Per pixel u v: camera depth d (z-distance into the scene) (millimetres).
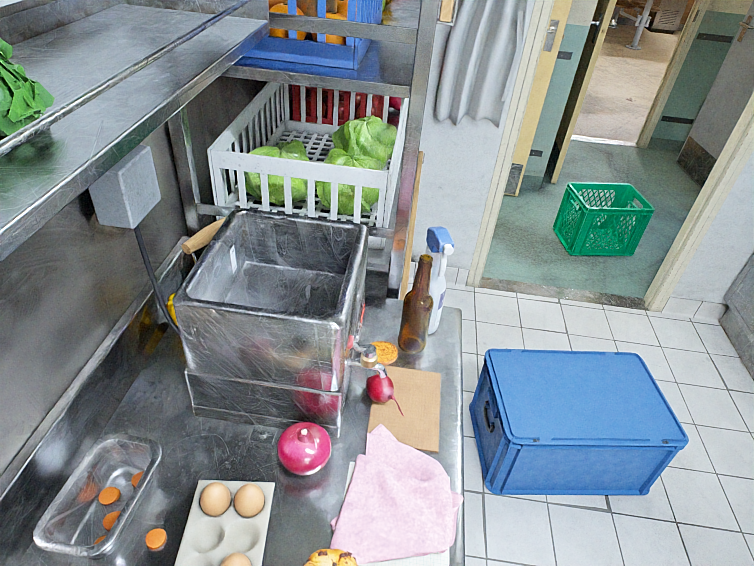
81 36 661
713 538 1720
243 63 941
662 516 1767
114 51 624
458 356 1070
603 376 1821
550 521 1723
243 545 741
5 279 657
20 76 425
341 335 746
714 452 1988
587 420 1665
